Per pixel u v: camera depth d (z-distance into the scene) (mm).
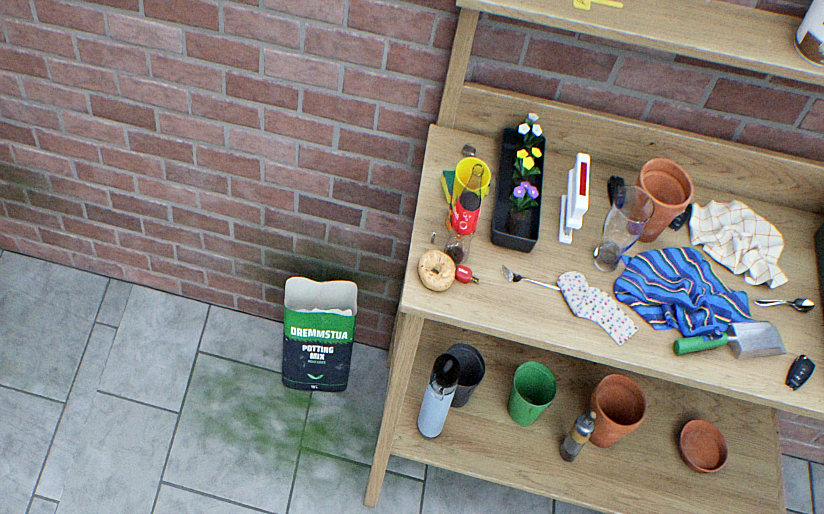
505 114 1714
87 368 2522
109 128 2143
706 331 1508
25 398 2470
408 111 1852
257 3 1736
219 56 1871
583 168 1592
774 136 1660
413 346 1694
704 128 1686
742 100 1617
